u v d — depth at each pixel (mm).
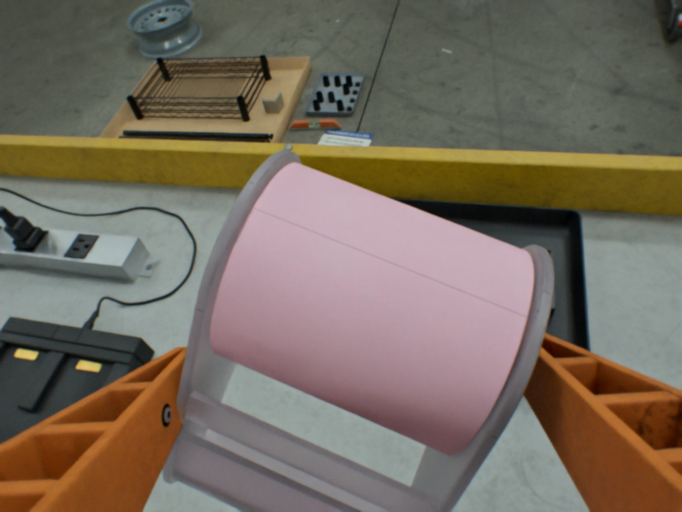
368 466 411
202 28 2875
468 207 531
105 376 472
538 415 92
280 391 464
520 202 546
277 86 2385
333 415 442
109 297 552
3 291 602
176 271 576
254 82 2294
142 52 2809
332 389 89
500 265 87
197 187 661
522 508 374
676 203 496
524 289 84
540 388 90
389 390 84
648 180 482
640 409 71
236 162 603
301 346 85
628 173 481
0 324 571
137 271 579
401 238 86
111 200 674
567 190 516
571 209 500
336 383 87
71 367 485
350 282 82
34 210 688
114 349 481
